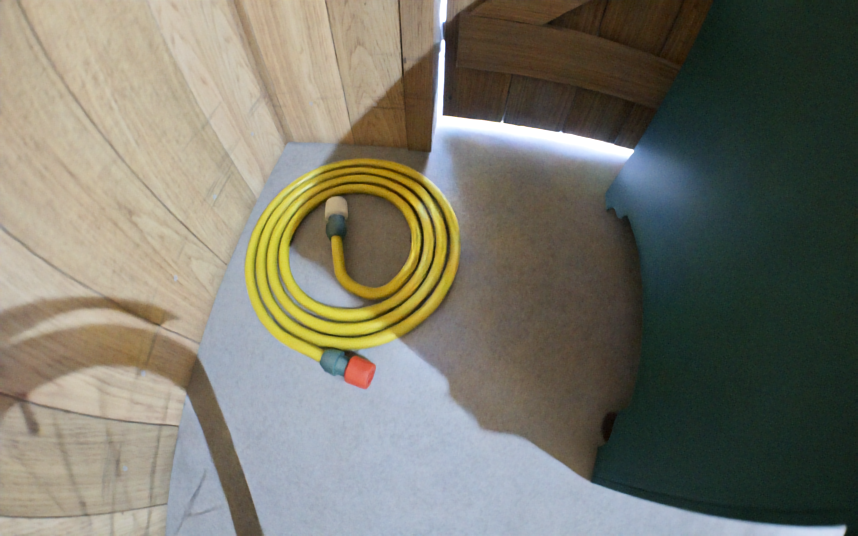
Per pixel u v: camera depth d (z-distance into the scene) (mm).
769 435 100
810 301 99
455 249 452
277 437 337
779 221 138
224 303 425
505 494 305
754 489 89
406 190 505
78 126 162
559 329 409
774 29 113
